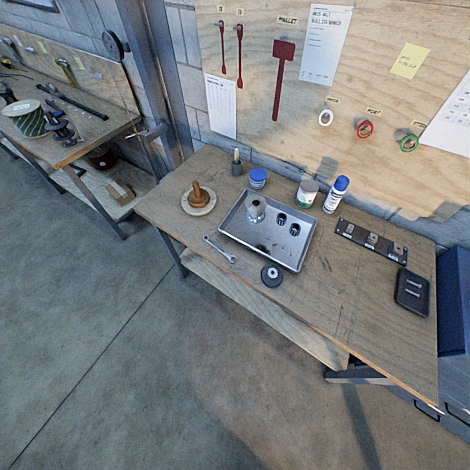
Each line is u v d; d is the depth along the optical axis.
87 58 1.481
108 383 1.347
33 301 1.635
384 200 0.978
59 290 1.690
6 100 1.555
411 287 0.836
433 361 0.690
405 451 1.197
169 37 1.056
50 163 1.237
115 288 1.711
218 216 1.030
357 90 0.756
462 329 0.730
